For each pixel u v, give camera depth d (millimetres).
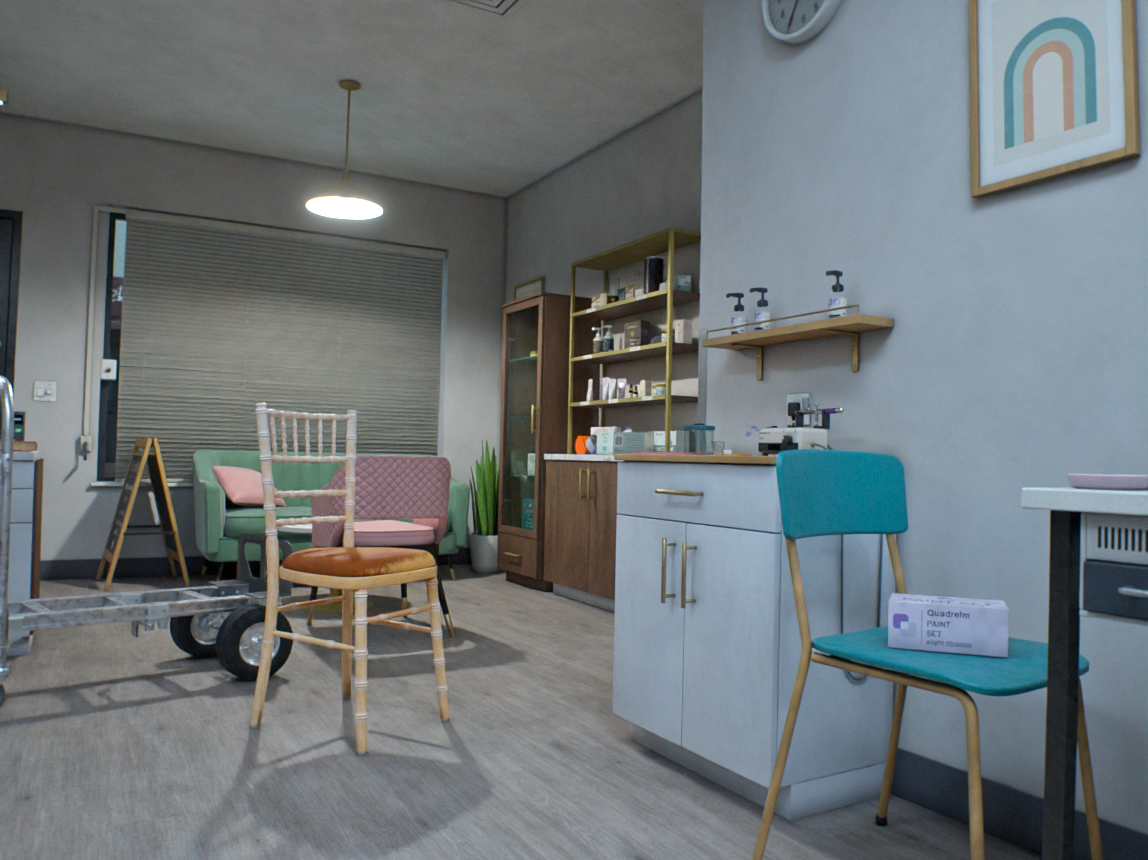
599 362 5147
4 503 2491
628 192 5121
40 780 2017
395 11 3786
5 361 4969
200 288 5545
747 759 1952
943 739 1965
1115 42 1660
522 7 3737
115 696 2737
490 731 2511
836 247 2303
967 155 1963
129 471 5173
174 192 5427
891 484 1873
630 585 2384
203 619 3290
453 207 6357
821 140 2360
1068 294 1749
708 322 2762
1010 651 1564
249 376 5686
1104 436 1676
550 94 4654
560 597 4948
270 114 4986
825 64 2354
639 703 2327
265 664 2483
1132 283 1638
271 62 4305
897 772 2064
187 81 4535
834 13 2323
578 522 4732
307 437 2696
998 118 1882
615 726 2585
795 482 1704
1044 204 1798
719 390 2704
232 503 5402
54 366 5087
